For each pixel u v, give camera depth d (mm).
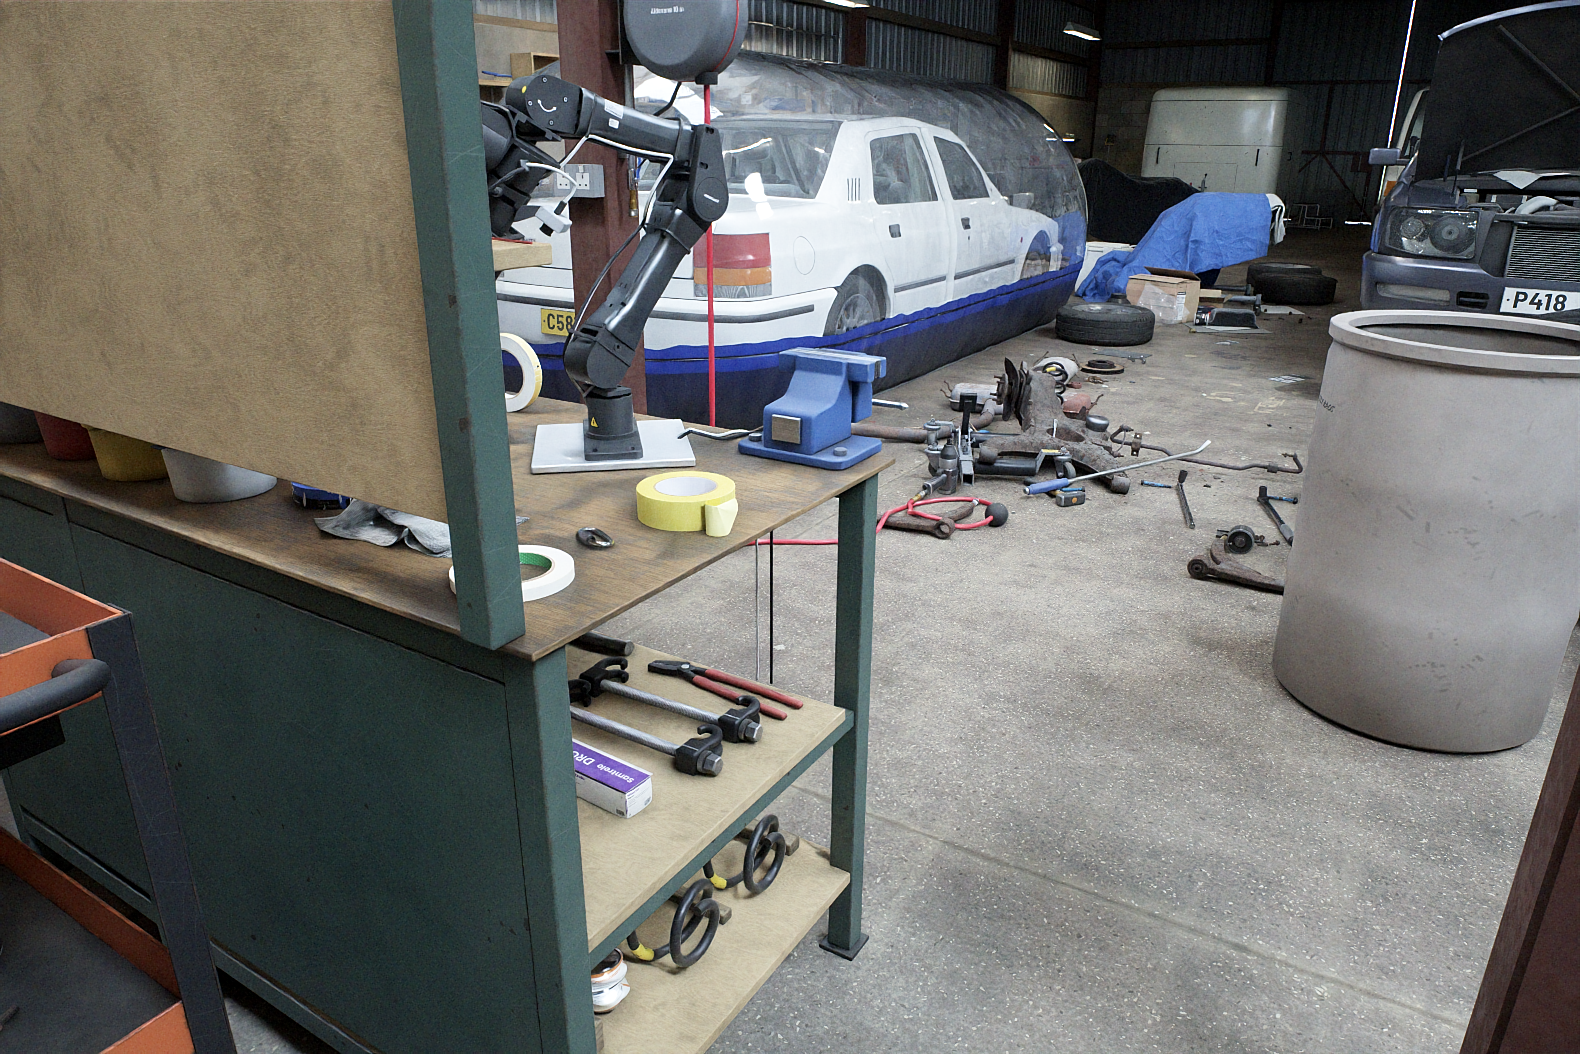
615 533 1125
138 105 921
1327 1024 1497
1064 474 3854
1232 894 1762
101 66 935
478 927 1047
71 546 1299
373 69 752
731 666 2525
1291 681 2374
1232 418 4873
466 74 730
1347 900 1747
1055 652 2606
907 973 1591
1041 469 4078
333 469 921
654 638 2664
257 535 1110
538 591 960
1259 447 4404
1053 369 4745
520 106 1213
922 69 13562
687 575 1030
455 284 759
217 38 836
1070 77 18508
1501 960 1078
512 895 997
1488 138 5459
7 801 1976
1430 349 1954
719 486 1171
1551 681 2150
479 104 745
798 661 2552
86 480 1286
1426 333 2398
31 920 1050
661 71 2684
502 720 924
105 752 1438
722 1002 1332
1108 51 19274
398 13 711
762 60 10183
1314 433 2293
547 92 1216
